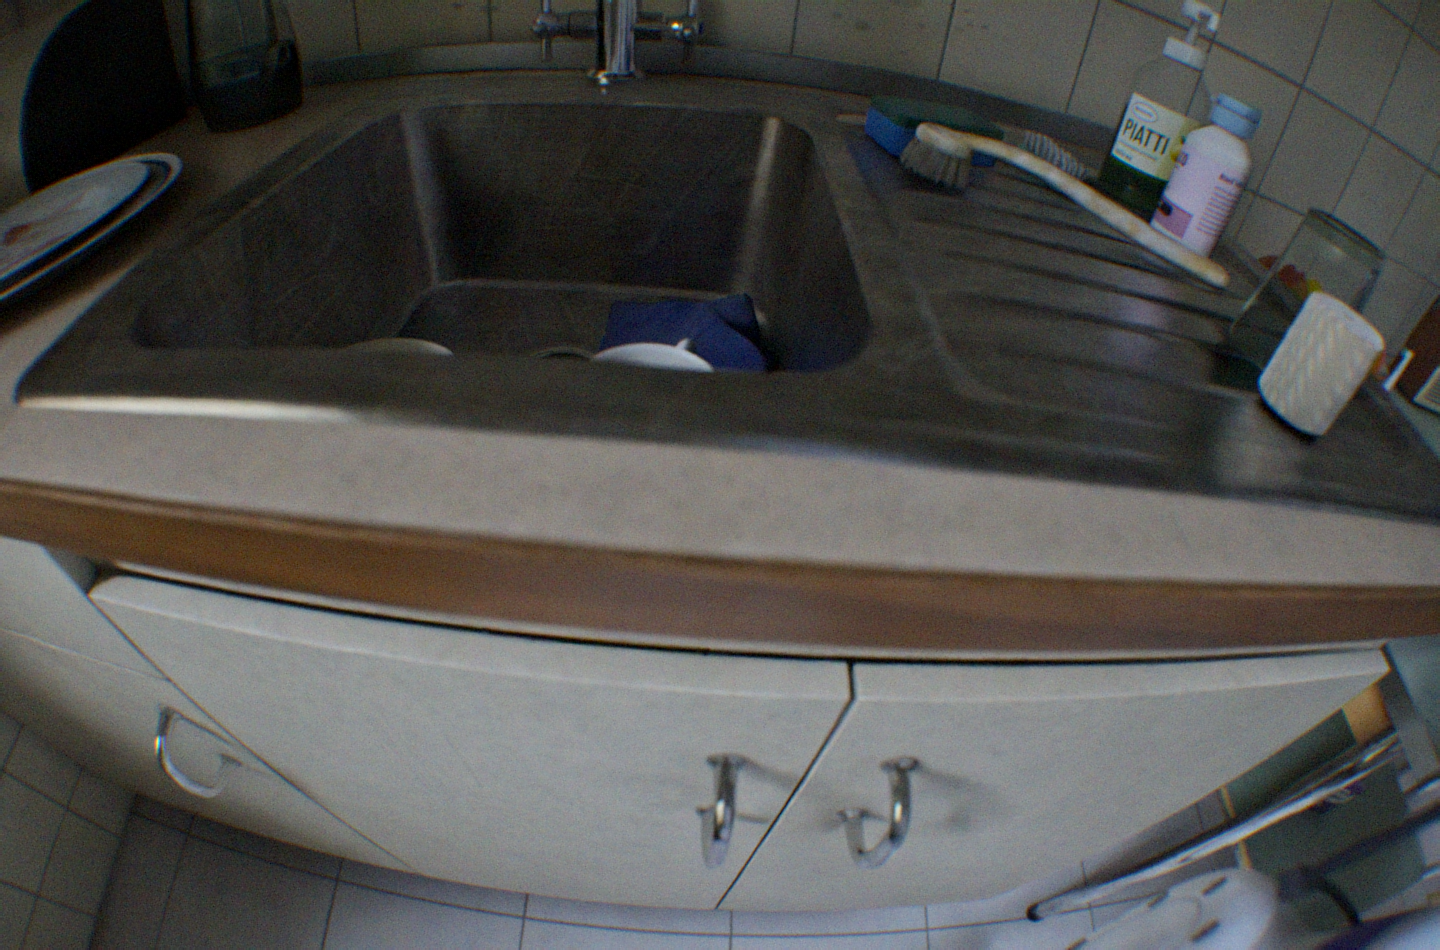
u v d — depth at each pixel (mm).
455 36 538
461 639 267
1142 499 199
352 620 265
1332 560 187
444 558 166
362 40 529
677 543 170
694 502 180
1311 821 519
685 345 379
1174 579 176
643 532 171
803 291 411
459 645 264
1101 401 244
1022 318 284
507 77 518
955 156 376
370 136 429
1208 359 288
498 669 259
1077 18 494
